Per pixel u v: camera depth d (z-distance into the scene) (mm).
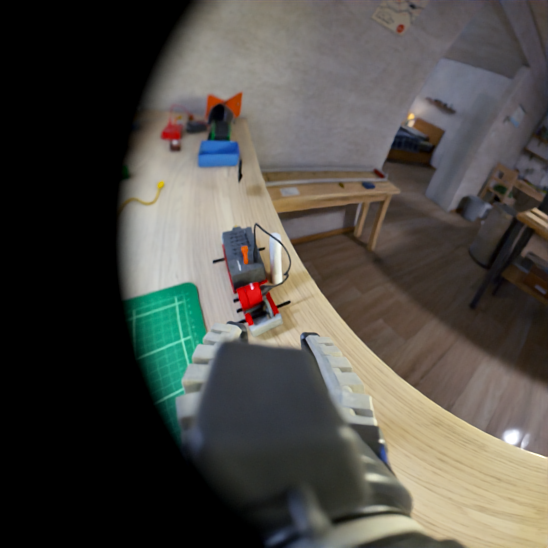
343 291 1065
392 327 1102
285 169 721
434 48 1199
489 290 2030
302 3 266
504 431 849
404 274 1566
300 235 1053
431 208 2956
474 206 3226
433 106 4893
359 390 63
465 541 57
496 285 2165
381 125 1299
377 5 592
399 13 745
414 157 4512
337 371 64
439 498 95
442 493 101
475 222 3406
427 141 5010
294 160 783
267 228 219
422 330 1221
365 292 1183
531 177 4634
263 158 569
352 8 494
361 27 632
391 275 1468
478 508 97
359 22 597
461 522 76
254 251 130
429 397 848
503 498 116
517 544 63
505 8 1363
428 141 5004
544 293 1914
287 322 155
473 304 1666
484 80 4525
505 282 2313
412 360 993
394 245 1793
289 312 167
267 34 234
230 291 104
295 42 381
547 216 1755
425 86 4866
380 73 992
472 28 2525
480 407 938
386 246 1712
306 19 342
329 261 1160
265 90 394
